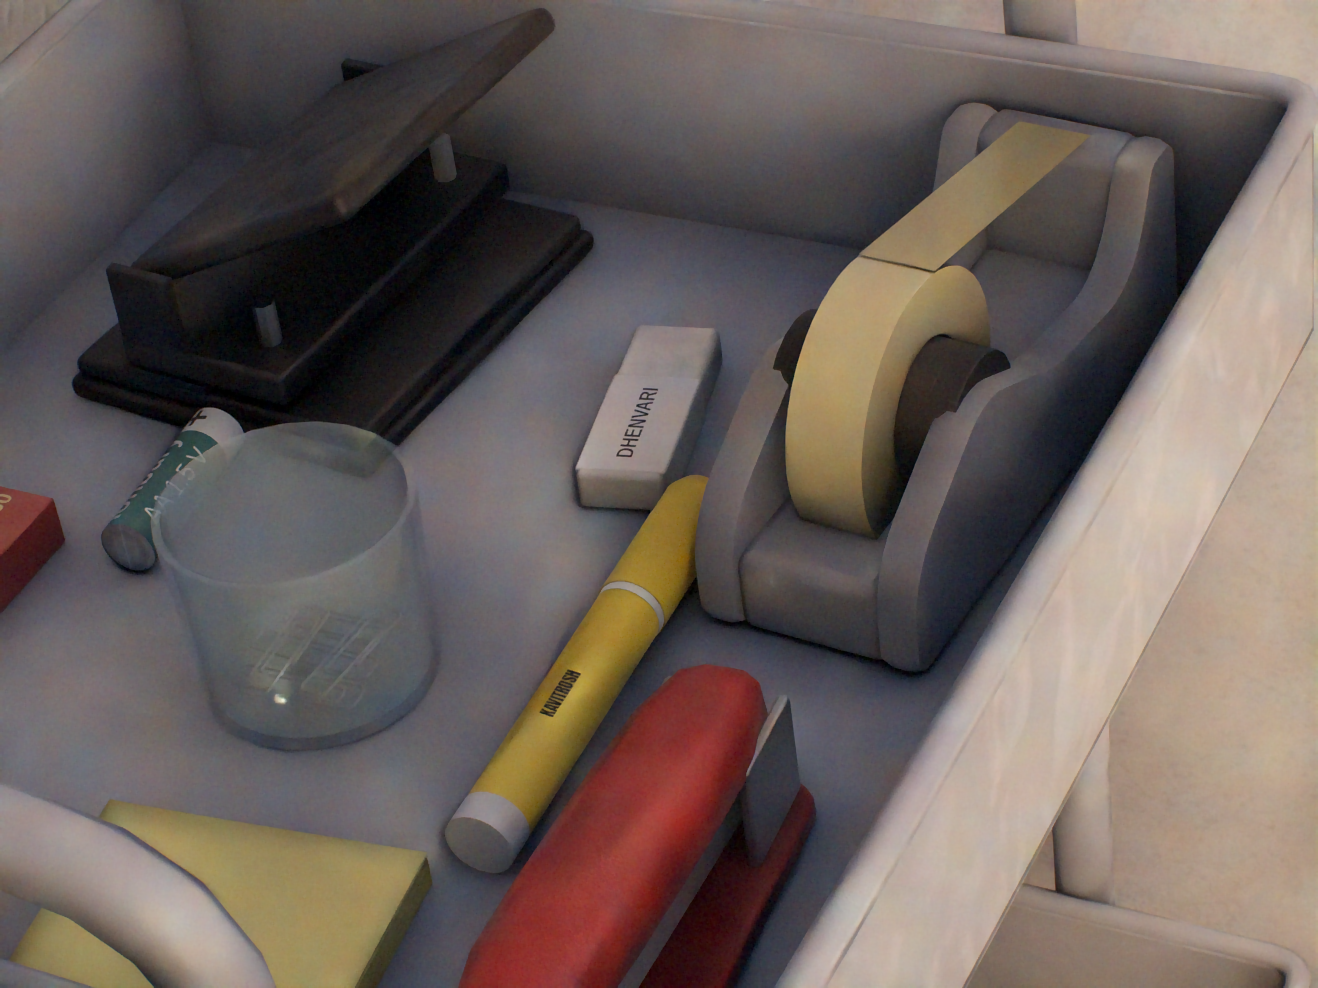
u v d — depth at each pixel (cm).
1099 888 101.2
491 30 85.4
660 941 66.5
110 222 93.3
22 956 70.2
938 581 74.2
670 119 88.9
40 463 85.6
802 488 75.3
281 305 85.6
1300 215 80.7
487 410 85.1
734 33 86.2
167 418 86.1
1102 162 80.9
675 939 68.7
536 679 76.7
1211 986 100.1
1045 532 67.8
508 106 91.2
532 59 89.8
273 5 92.8
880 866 60.9
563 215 89.6
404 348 85.6
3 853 55.5
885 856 61.1
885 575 73.8
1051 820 71.2
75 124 90.8
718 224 90.4
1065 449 79.2
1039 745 69.3
